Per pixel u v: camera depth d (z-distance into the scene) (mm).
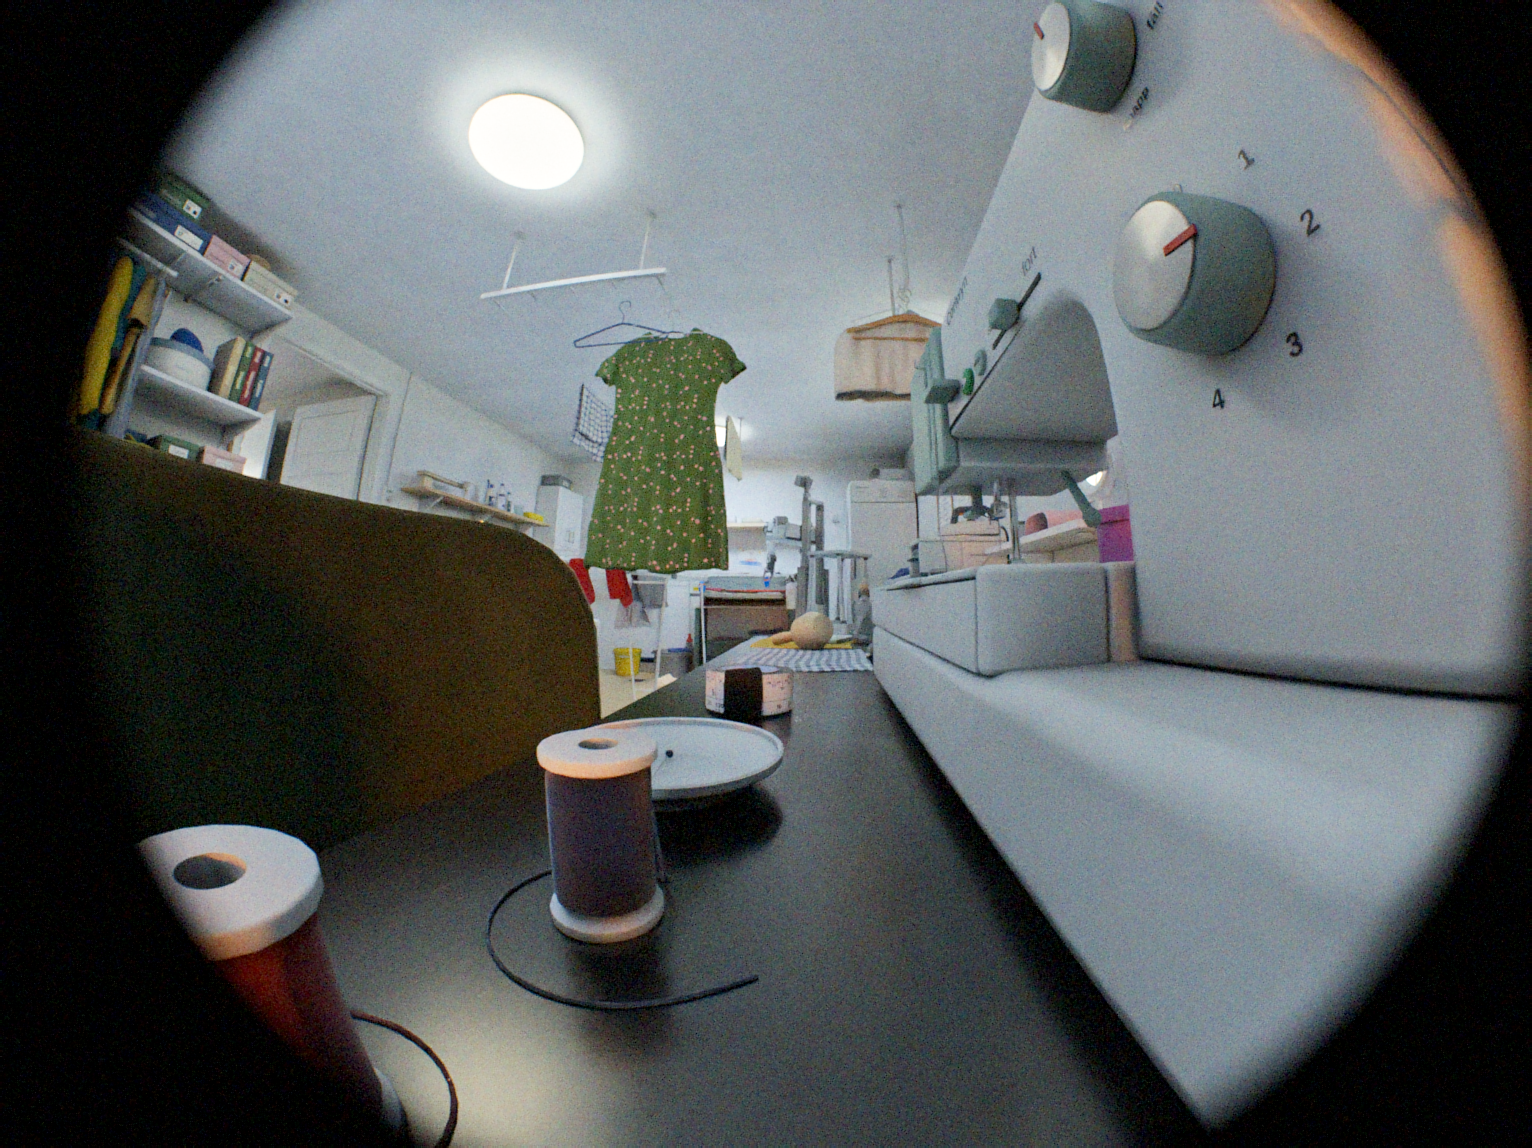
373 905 65
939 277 1999
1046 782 81
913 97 1117
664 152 1319
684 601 4670
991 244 221
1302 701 54
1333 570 57
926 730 188
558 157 1207
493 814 124
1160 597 109
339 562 181
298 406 2647
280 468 2559
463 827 112
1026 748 92
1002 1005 57
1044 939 74
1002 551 1608
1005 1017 54
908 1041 52
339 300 1770
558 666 272
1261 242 62
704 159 1363
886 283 2065
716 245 1808
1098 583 125
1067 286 151
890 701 329
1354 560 53
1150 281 81
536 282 1944
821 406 3536
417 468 2783
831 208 1608
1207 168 74
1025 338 197
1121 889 51
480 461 3487
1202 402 91
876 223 1681
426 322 2124
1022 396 254
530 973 61
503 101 975
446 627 230
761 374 3012
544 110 1036
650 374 1720
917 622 216
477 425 3427
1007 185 190
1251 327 71
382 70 772
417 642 213
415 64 798
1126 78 89
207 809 87
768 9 852
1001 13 812
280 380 2414
